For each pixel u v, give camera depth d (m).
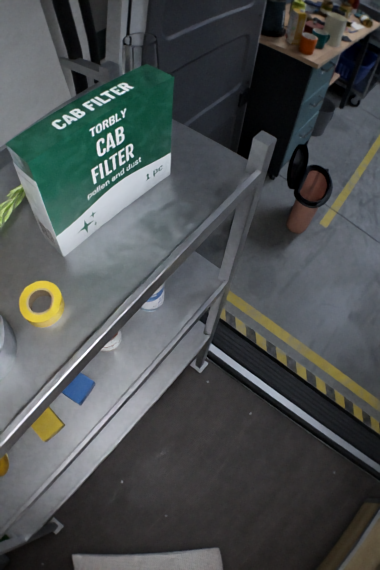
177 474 1.511
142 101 0.456
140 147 0.524
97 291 0.537
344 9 1.785
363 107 2.777
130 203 0.607
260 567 1.314
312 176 2.011
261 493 1.480
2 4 0.490
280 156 2.102
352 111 2.725
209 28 1.142
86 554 1.306
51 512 1.030
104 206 0.556
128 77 0.460
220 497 1.469
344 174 2.355
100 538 1.353
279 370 1.748
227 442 1.584
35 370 0.479
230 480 1.506
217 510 1.441
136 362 0.900
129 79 0.457
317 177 2.002
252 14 1.280
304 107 1.814
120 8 0.804
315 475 1.518
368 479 1.501
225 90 1.575
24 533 0.998
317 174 1.988
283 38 1.585
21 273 0.543
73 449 0.796
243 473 1.522
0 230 0.577
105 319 0.518
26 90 0.725
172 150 0.669
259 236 2.077
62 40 0.670
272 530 1.399
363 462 1.528
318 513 1.433
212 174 0.646
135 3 0.822
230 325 1.835
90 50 0.756
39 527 1.000
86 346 0.479
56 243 0.533
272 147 0.596
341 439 1.593
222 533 1.392
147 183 0.606
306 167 1.951
